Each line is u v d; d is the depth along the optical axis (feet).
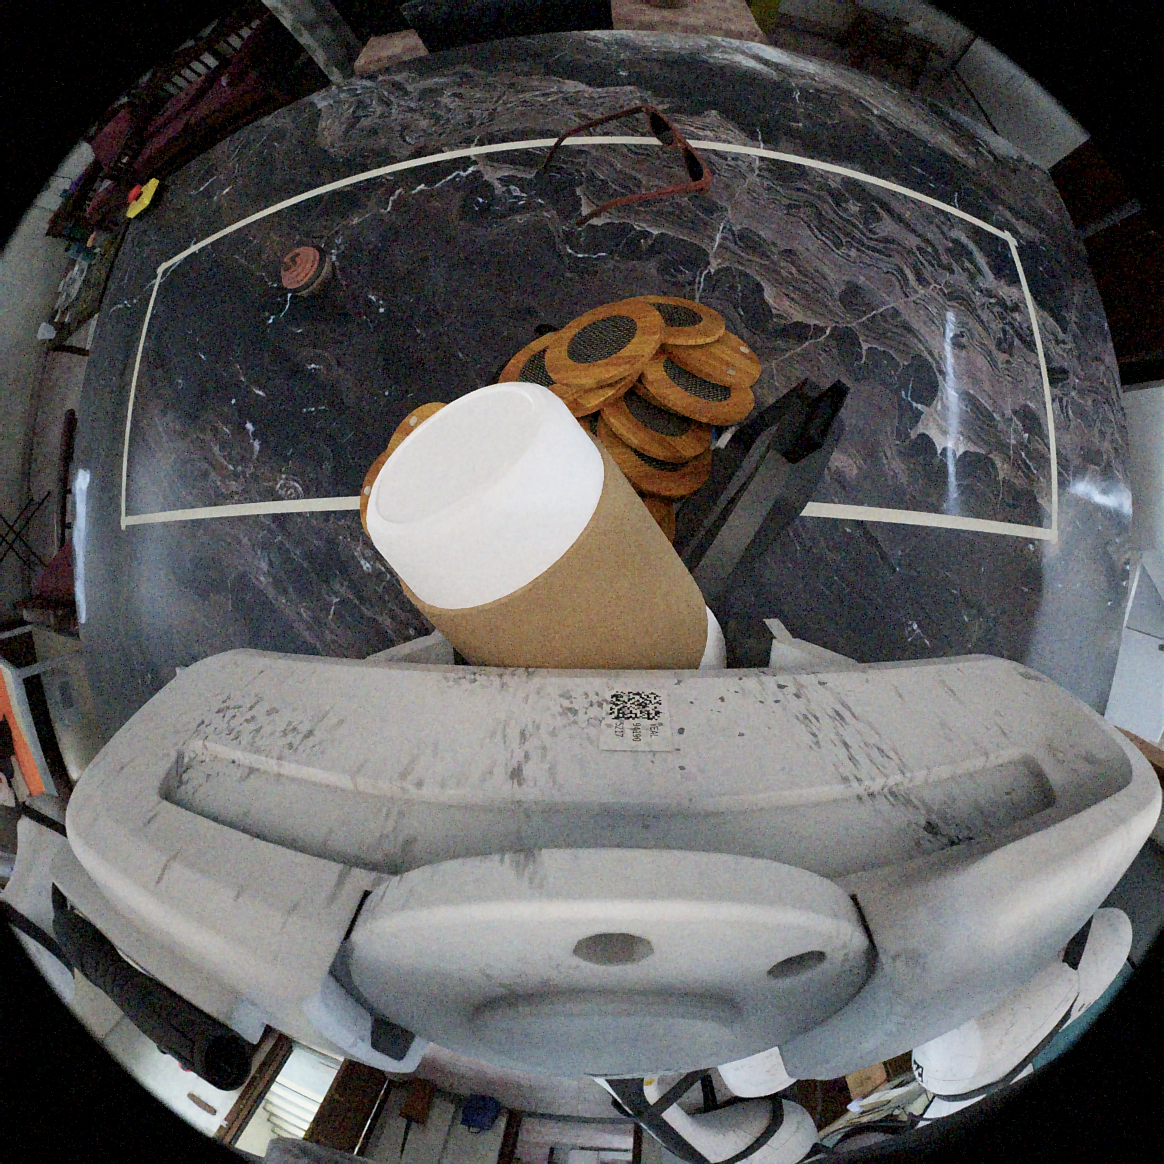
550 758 0.218
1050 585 1.358
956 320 1.267
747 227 1.305
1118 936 0.314
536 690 0.276
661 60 1.177
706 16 1.416
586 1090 5.900
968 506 1.365
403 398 1.479
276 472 1.549
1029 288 1.176
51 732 5.163
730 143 1.245
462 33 1.461
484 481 0.245
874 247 1.262
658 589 0.333
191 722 0.215
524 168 1.327
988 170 1.069
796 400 0.710
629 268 1.365
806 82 1.125
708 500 1.322
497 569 0.257
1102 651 1.352
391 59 1.697
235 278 1.456
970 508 1.365
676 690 0.274
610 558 0.288
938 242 1.216
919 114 1.065
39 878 0.407
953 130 1.048
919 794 0.180
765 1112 0.721
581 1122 6.323
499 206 1.358
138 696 1.794
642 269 1.362
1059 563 1.340
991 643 1.417
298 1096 7.639
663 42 1.148
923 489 1.377
